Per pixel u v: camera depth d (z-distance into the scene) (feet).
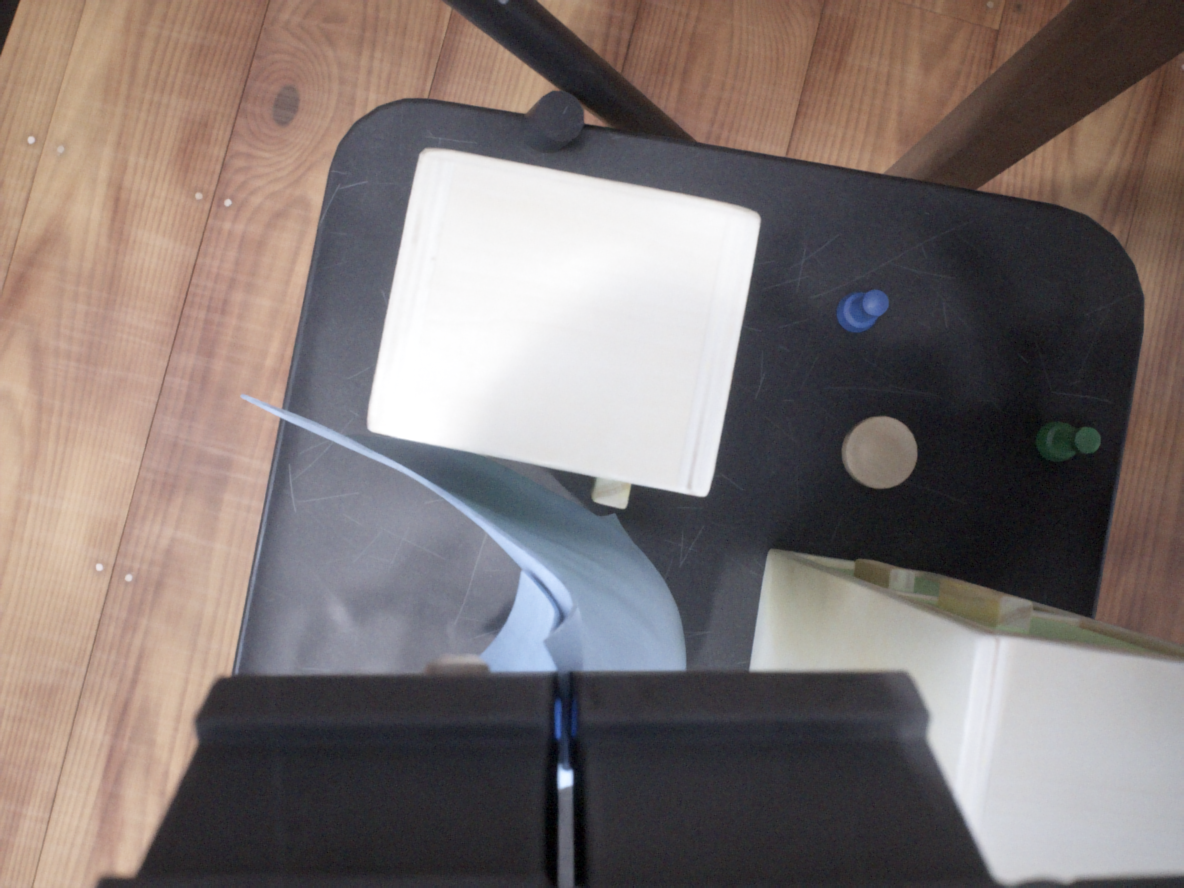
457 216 0.673
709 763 0.211
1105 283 1.379
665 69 2.880
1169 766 0.675
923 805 0.200
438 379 0.670
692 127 2.878
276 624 1.343
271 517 1.346
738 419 1.363
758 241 1.369
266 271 2.842
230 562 2.822
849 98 2.891
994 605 0.761
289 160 2.850
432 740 0.215
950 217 1.376
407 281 0.671
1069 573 1.369
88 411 2.821
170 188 2.840
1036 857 0.670
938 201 1.376
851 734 0.217
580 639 0.490
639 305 0.673
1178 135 2.910
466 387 0.670
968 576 1.365
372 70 2.861
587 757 0.212
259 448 2.831
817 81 2.890
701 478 0.670
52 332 2.824
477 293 0.672
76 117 2.839
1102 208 2.901
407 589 1.348
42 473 2.815
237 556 2.823
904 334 1.371
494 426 0.670
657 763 0.210
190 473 2.825
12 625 2.803
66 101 2.839
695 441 0.670
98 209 2.834
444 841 0.190
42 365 2.821
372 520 1.349
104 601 2.812
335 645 1.344
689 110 2.879
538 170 0.673
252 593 1.344
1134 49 1.426
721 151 1.372
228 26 2.854
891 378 1.369
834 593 1.018
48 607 2.807
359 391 1.352
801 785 0.205
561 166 1.365
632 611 0.748
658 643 0.765
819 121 2.887
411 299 0.671
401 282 0.671
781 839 0.191
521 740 0.216
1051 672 0.674
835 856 0.187
